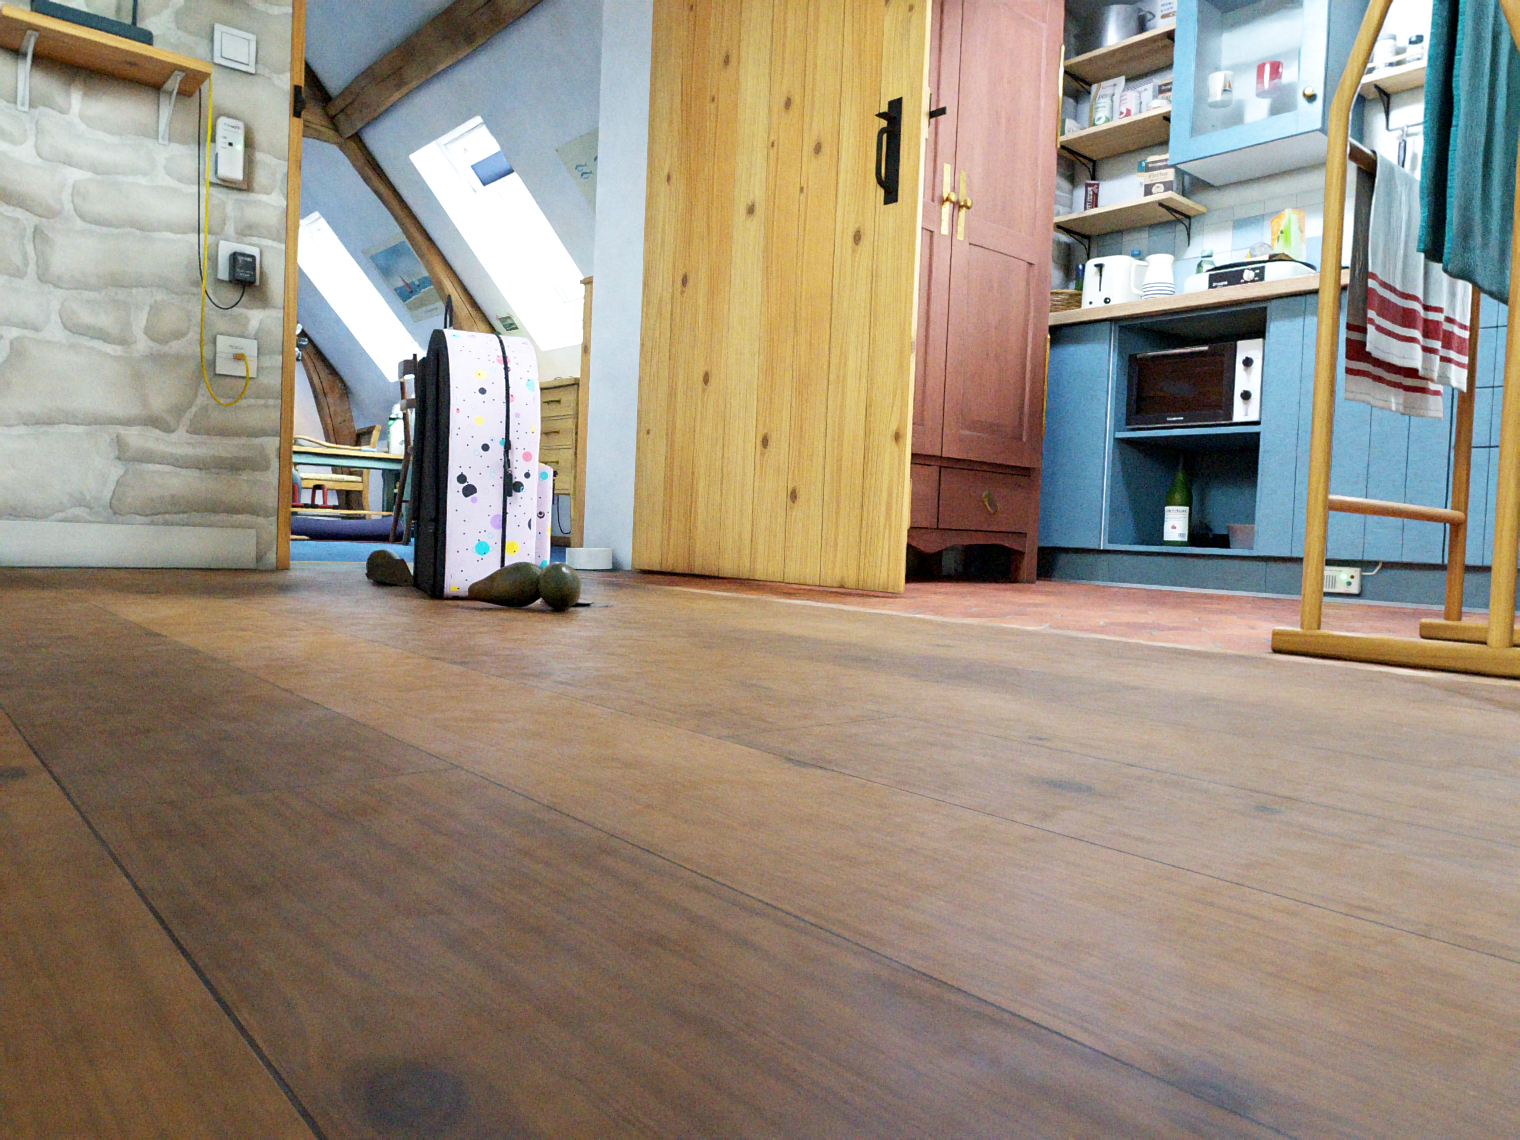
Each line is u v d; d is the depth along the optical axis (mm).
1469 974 339
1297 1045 285
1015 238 3288
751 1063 263
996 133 3206
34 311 2089
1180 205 3787
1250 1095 258
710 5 2797
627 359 3198
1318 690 1036
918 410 3049
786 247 2575
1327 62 3282
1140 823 508
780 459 2583
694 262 2833
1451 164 1306
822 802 523
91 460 2163
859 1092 252
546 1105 240
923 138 2283
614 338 3253
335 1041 266
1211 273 3322
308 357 7517
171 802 474
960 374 3152
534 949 328
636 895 380
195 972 302
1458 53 1303
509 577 1592
